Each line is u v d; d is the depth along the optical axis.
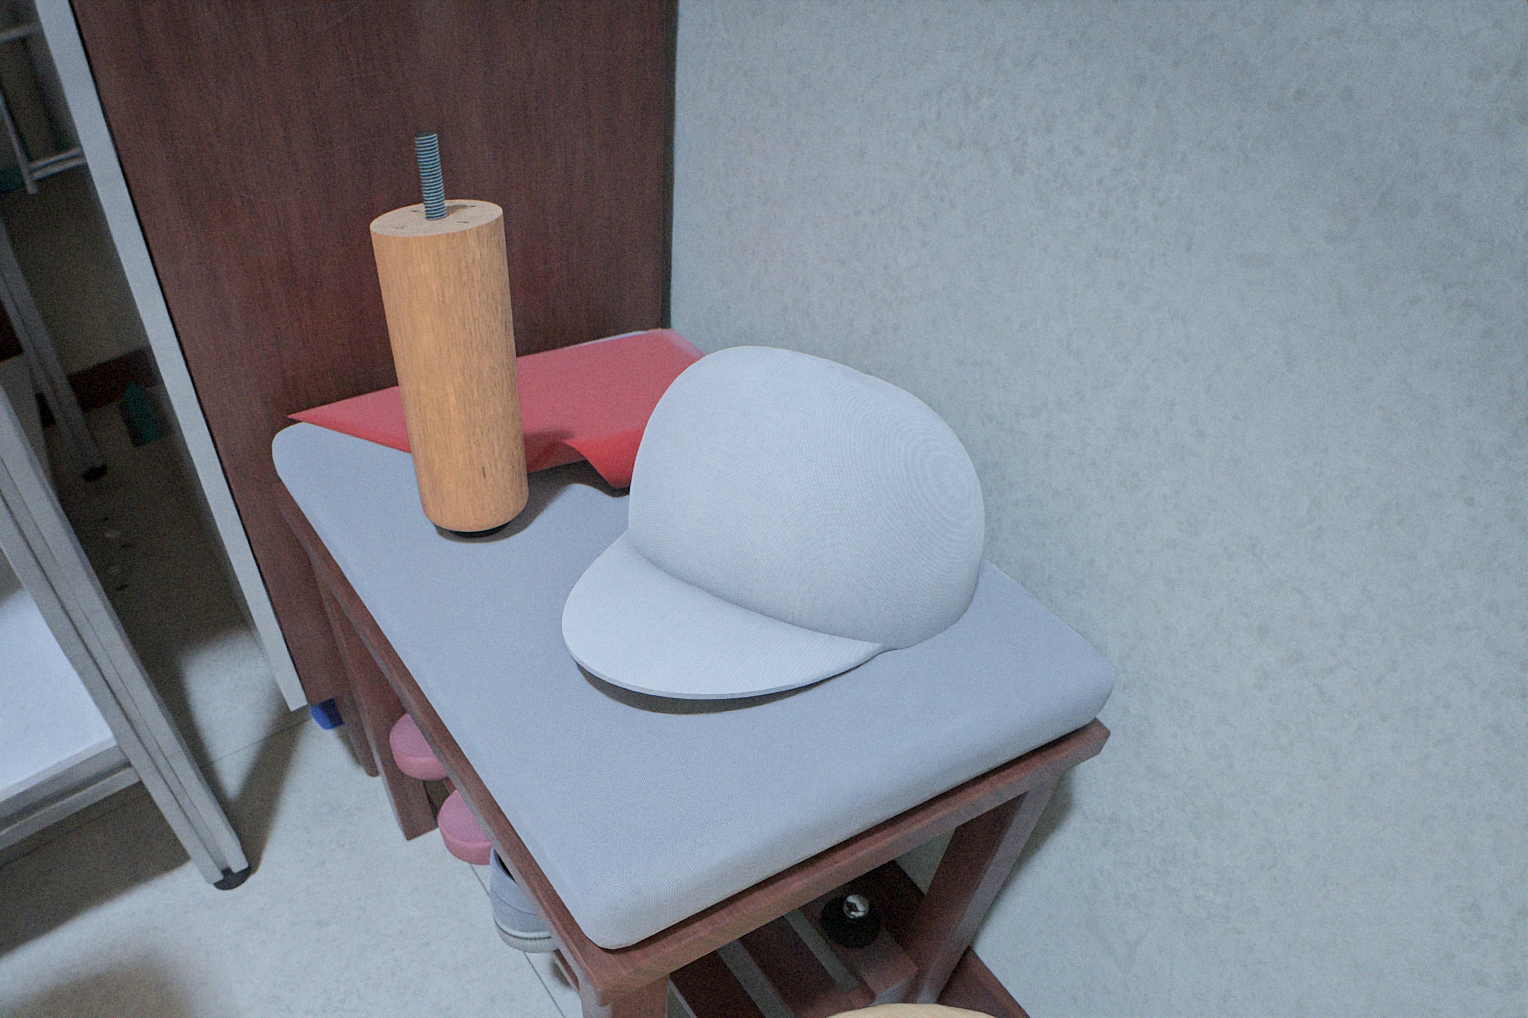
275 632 0.707
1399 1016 0.405
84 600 0.561
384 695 0.734
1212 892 0.491
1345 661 0.352
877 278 0.469
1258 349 0.311
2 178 1.029
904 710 0.391
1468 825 0.331
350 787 0.935
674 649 0.377
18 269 0.983
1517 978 0.336
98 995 0.811
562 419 0.519
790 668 0.385
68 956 0.833
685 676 0.373
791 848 0.376
